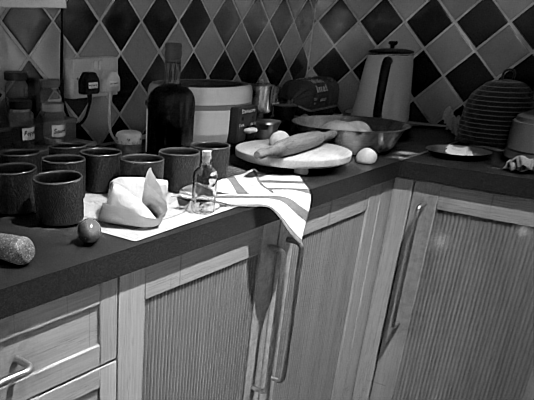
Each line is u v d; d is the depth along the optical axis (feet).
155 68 5.622
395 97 5.832
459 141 5.690
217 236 3.529
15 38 4.562
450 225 4.899
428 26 6.335
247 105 5.008
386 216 5.198
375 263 5.344
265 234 3.957
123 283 3.155
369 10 6.677
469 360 5.099
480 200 4.691
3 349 2.759
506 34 5.905
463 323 5.048
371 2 6.638
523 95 5.306
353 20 6.814
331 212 4.493
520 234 4.587
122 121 5.542
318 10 7.042
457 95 6.339
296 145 4.387
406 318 5.347
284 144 4.297
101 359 3.218
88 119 5.266
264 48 6.633
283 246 4.162
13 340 2.783
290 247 4.232
